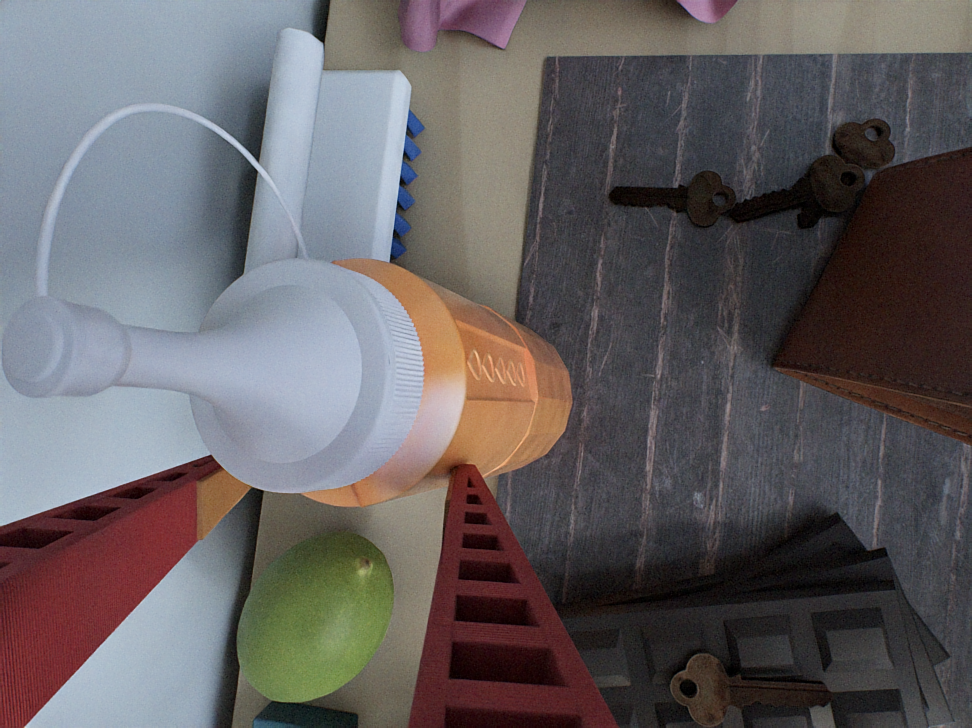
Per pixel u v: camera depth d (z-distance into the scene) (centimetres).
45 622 6.2
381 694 24.4
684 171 23.3
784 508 21.6
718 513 22.1
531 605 6.0
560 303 23.9
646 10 24.3
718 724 18.9
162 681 23.6
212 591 26.3
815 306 20.6
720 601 19.6
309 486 8.4
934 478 20.7
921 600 20.5
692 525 22.2
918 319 16.4
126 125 19.0
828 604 18.7
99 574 7.0
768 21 23.2
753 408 22.1
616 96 24.1
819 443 21.5
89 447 18.9
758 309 22.3
